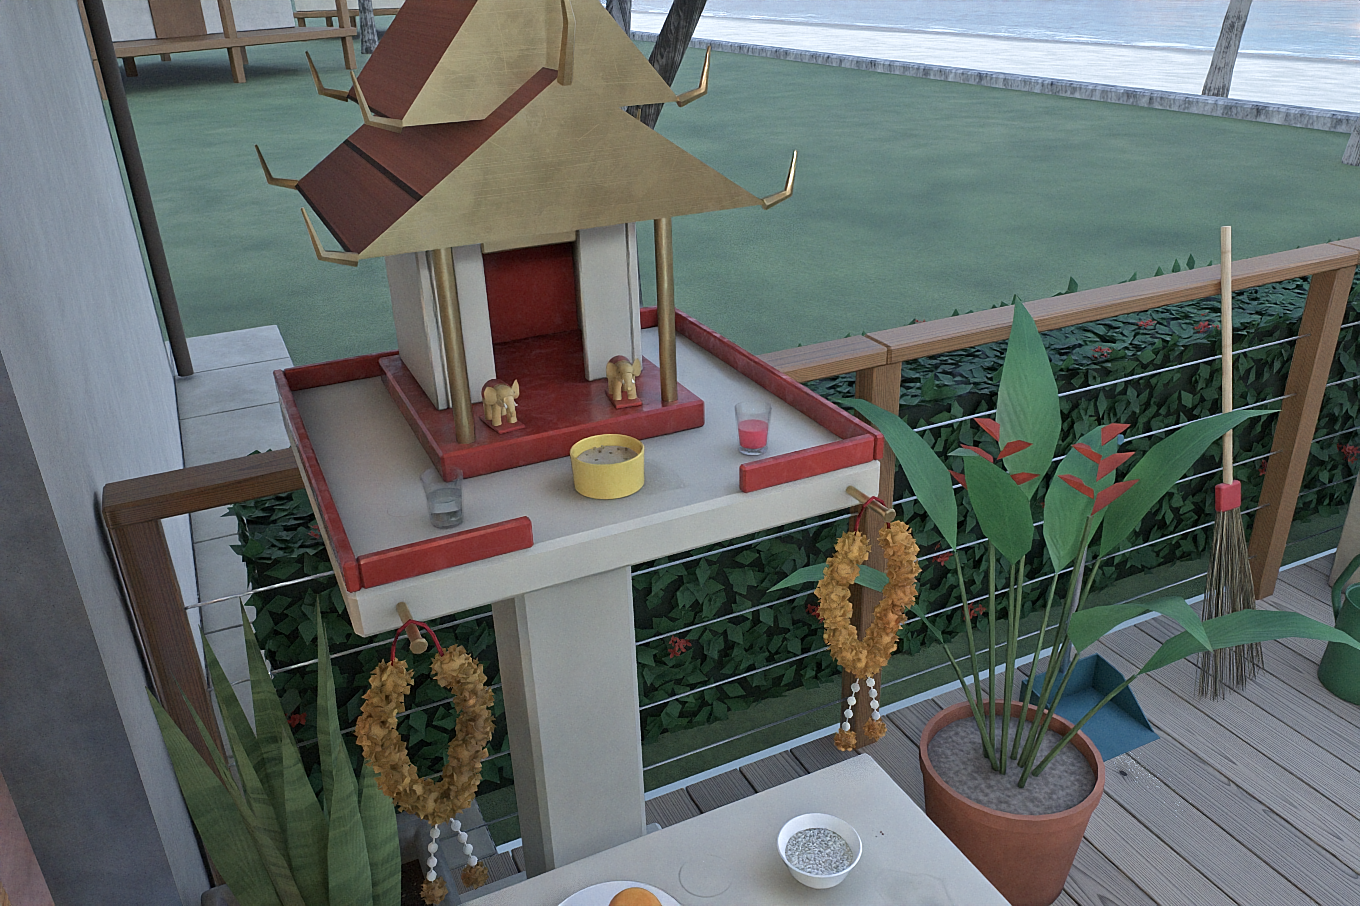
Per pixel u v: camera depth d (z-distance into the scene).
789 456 1.260
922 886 1.244
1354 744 2.563
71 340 1.803
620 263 1.438
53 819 1.436
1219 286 2.494
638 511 1.220
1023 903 2.116
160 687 1.761
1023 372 1.976
